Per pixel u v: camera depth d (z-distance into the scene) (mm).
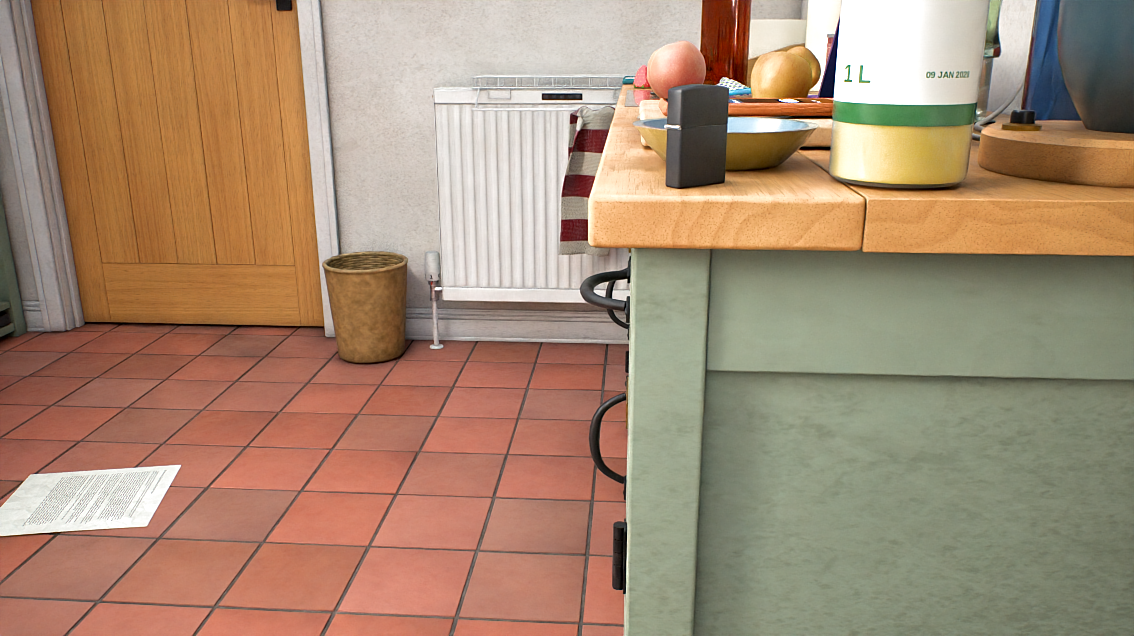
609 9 2472
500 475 1917
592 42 2501
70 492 1843
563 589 1513
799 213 485
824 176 556
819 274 518
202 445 2064
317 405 2284
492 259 2576
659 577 581
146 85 2701
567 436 2100
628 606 590
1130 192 495
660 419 548
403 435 2108
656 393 544
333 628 1414
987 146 576
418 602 1479
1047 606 580
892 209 481
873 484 564
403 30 2530
